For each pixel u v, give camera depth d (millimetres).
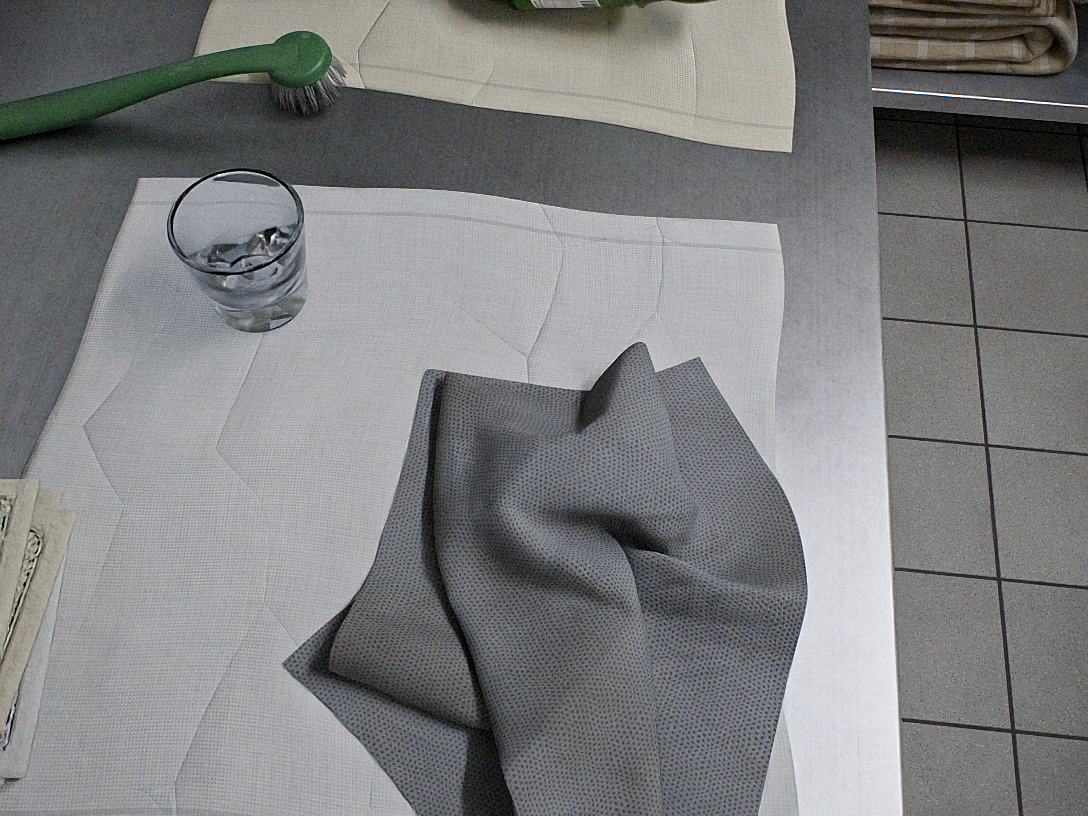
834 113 764
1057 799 1403
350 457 637
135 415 649
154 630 588
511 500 577
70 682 575
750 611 574
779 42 794
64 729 564
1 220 716
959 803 1400
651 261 703
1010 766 1422
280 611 594
